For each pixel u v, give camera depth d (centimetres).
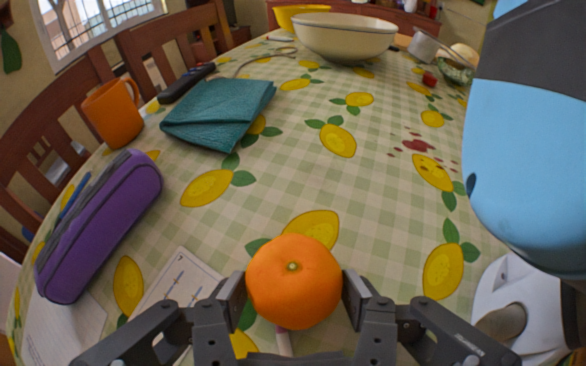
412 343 6.0
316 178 19.4
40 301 8.8
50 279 7.7
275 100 28.9
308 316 8.6
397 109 27.0
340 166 20.2
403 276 13.2
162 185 18.6
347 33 28.3
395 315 6.7
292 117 25.9
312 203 17.7
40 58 42.3
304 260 9.8
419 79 35.3
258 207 17.7
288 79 33.7
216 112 24.0
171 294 12.7
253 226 16.6
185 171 20.8
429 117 26.0
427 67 41.6
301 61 39.9
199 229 16.5
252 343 10.9
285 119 25.7
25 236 51.6
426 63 44.0
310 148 22.0
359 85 31.8
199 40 163.4
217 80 29.7
